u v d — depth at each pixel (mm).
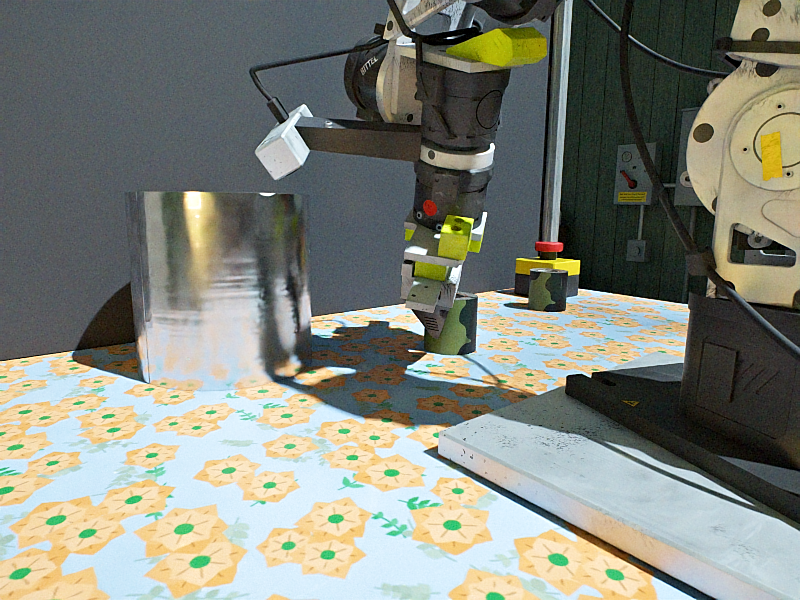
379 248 660
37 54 411
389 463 268
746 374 237
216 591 177
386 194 655
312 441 291
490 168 388
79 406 335
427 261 376
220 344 362
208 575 184
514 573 188
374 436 299
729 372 242
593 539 208
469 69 330
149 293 362
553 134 843
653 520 196
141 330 375
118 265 472
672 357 414
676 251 3743
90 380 384
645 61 3776
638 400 293
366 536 208
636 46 376
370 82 404
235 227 352
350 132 380
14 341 429
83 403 340
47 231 433
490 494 240
